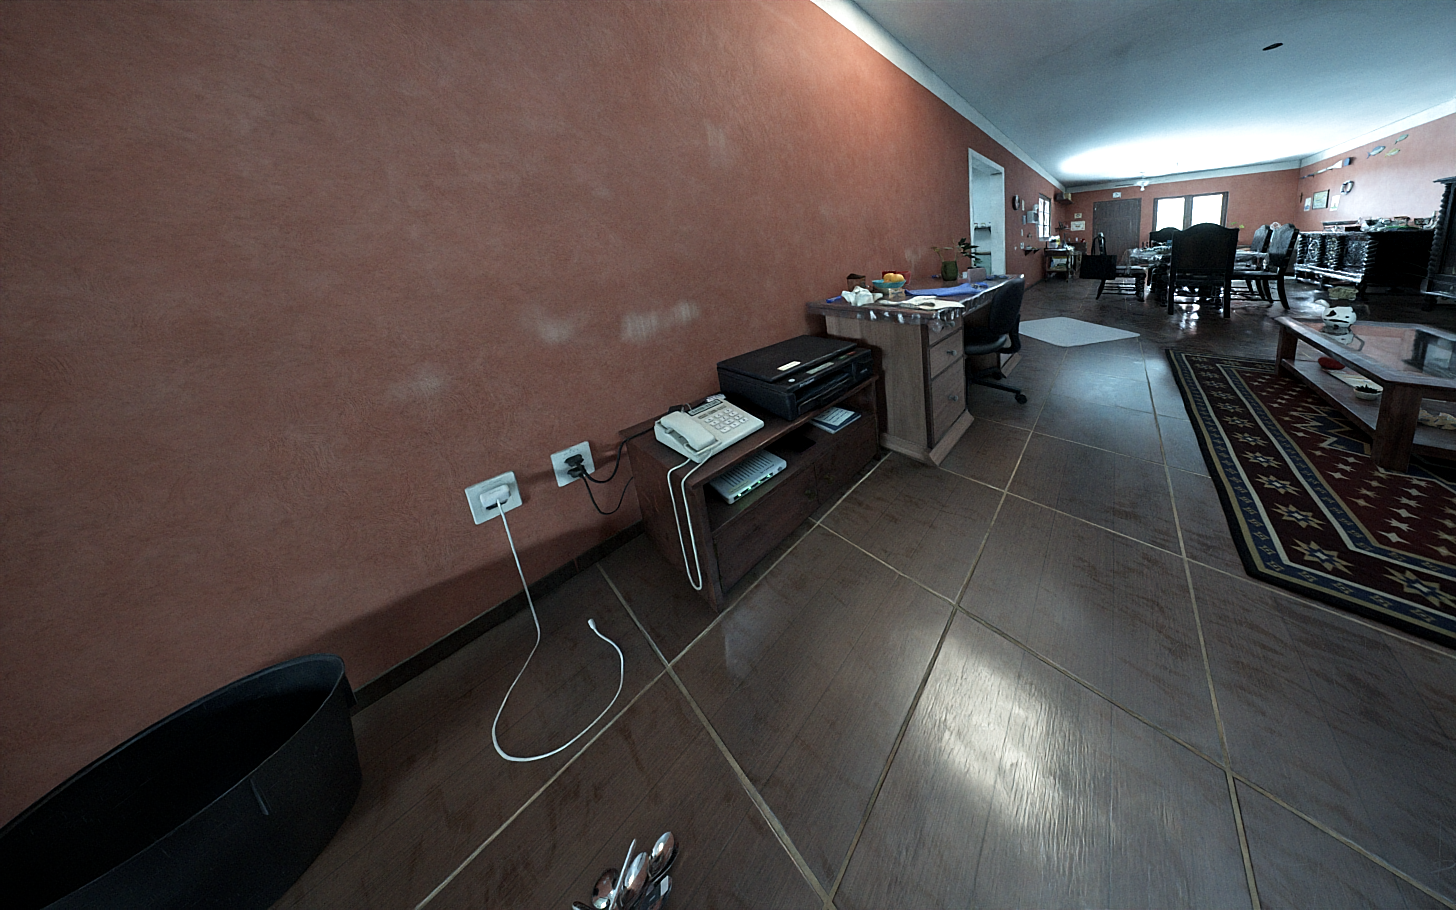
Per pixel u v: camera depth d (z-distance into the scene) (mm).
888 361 1340
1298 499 1032
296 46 573
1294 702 596
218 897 416
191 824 398
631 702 638
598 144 909
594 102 899
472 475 748
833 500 1122
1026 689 630
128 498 486
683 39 1074
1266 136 4726
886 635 727
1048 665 664
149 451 495
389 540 664
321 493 605
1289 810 487
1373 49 2472
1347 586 776
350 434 626
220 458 535
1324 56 2542
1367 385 1495
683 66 1077
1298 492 1059
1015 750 556
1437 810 481
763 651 709
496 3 753
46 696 452
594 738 593
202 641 529
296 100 575
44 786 452
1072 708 602
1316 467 1164
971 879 445
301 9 576
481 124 742
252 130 546
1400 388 1093
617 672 685
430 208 690
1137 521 985
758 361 1121
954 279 2082
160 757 482
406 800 533
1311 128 4436
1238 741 554
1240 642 686
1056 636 711
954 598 797
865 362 1183
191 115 510
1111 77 2722
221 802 414
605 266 930
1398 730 558
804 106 1492
